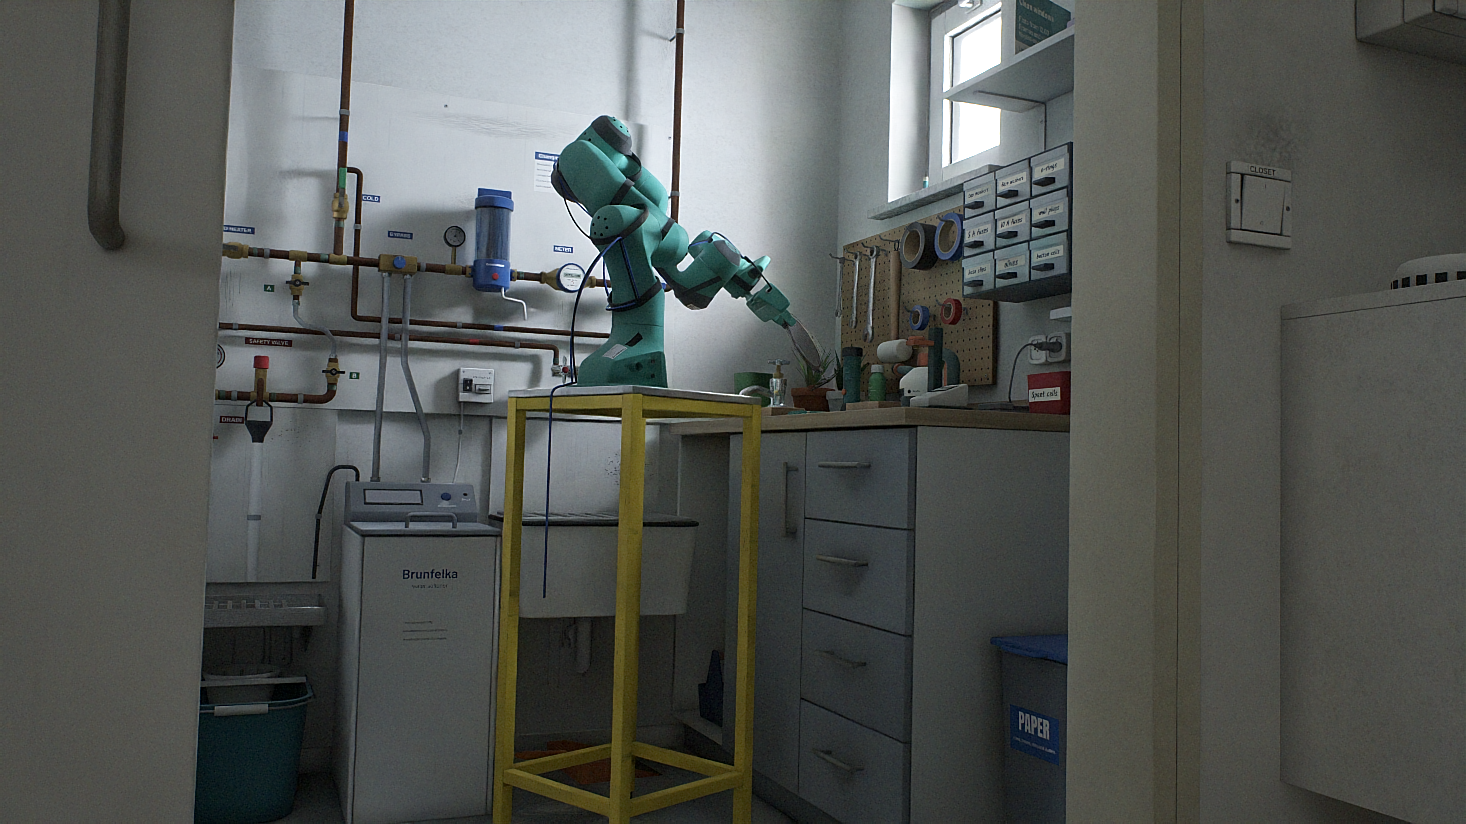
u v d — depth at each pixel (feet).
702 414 8.289
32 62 2.372
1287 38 4.022
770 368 10.877
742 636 7.915
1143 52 3.835
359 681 7.881
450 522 8.975
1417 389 3.480
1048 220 7.381
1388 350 3.574
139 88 2.447
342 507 9.343
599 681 10.117
